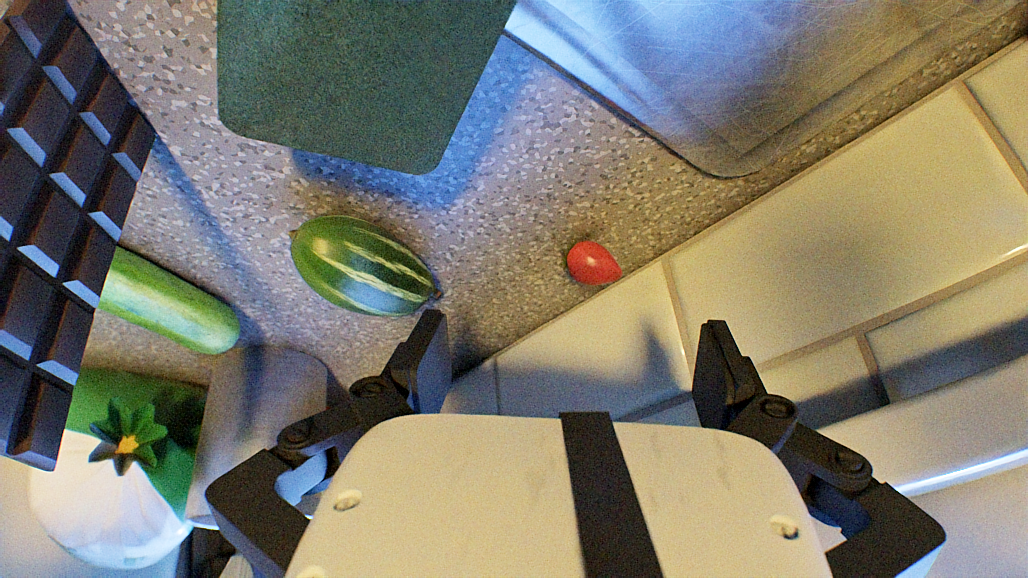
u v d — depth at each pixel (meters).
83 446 0.299
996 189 0.171
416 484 0.103
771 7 0.161
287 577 0.087
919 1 0.160
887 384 0.187
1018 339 0.157
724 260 0.256
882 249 0.200
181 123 0.179
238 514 0.115
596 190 0.237
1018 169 0.168
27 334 0.117
